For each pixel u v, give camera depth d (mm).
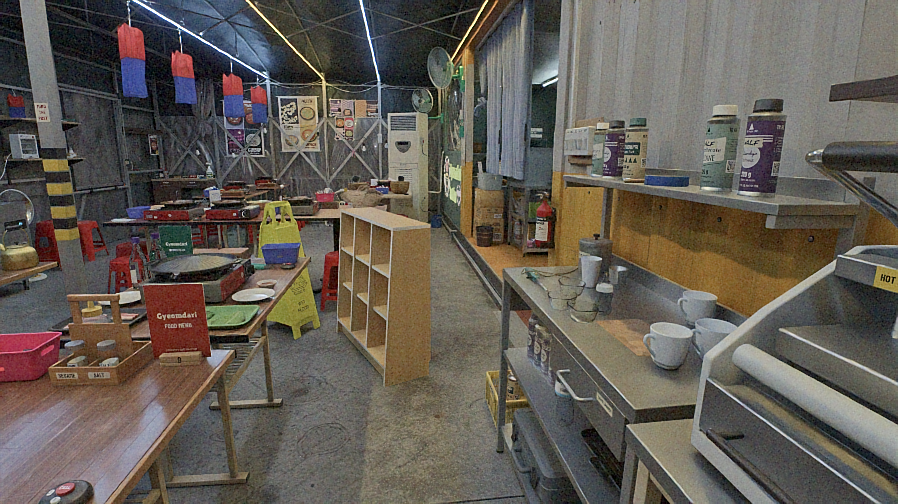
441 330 3236
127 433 845
